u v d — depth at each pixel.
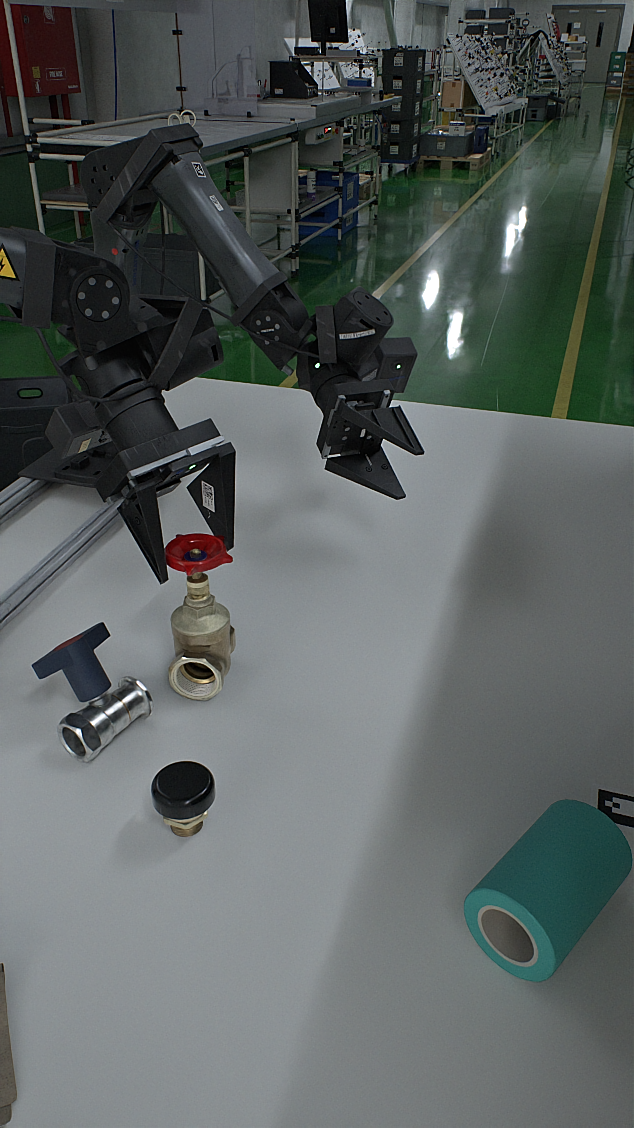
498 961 0.594
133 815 0.710
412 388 4.225
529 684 0.856
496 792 0.734
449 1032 0.558
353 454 1.039
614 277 6.189
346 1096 0.524
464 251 6.923
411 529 1.125
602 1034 0.558
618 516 1.159
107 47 7.695
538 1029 0.560
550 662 0.887
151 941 0.612
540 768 0.758
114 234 1.049
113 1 5.148
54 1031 0.557
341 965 0.597
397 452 1.334
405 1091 0.527
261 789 0.735
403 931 0.620
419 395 4.143
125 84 7.755
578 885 0.579
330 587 1.005
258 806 0.718
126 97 7.803
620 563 1.055
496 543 1.095
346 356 1.016
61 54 6.939
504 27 13.568
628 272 6.320
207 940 0.612
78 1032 0.557
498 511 1.169
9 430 3.105
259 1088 0.528
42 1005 0.572
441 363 4.551
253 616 0.954
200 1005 0.572
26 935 0.616
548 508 1.178
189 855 0.675
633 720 0.812
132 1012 0.568
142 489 0.718
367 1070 0.537
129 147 0.975
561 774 0.752
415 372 4.427
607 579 1.024
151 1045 0.550
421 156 11.160
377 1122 0.512
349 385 0.981
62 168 7.729
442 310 5.433
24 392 4.140
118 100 7.891
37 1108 0.518
